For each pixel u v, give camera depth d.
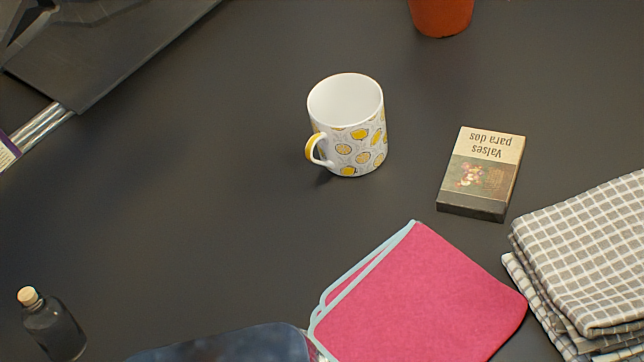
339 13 1.090
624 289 0.695
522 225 0.761
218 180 0.931
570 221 0.753
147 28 1.085
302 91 1.005
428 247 0.826
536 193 0.856
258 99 1.007
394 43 1.037
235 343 0.744
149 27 1.086
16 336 0.836
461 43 1.019
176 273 0.857
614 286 0.702
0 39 0.647
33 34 0.671
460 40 1.022
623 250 0.722
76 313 0.843
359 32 1.060
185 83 1.045
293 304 0.812
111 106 1.037
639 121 0.898
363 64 1.020
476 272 0.799
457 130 0.928
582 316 0.677
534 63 0.978
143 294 0.846
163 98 1.033
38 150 1.005
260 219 0.886
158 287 0.849
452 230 0.841
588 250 0.730
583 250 0.731
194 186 0.931
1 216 0.944
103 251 0.890
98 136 1.006
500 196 0.838
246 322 0.806
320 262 0.839
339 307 0.797
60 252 0.897
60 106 1.020
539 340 0.750
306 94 1.001
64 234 0.913
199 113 1.006
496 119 0.930
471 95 0.959
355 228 0.860
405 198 0.876
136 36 1.078
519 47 0.999
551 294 0.714
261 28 1.094
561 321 0.703
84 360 0.806
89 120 1.026
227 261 0.857
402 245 0.832
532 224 0.759
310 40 1.064
